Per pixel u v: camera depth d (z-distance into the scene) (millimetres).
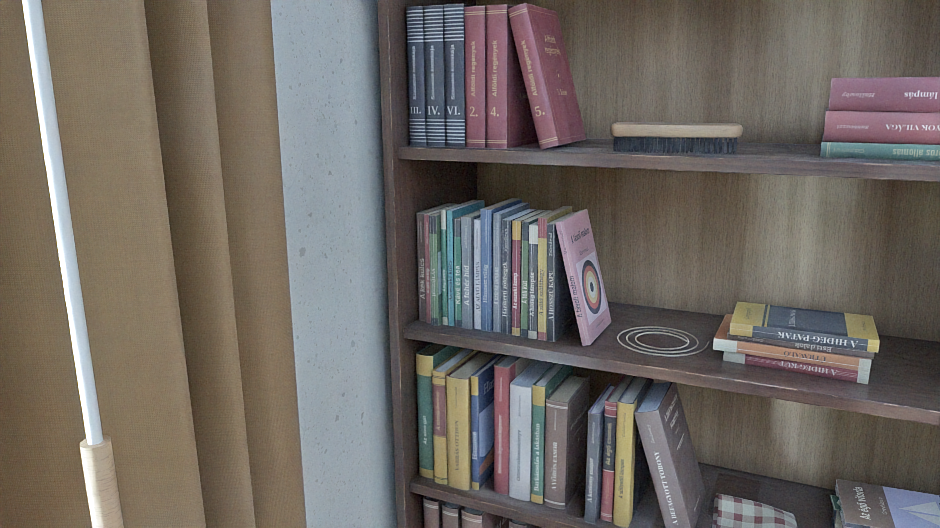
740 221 1164
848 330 949
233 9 502
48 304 433
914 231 1058
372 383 1178
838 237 1105
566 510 1141
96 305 432
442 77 1064
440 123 1080
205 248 476
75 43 396
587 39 1208
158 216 421
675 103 1168
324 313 1042
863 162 828
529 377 1168
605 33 1192
